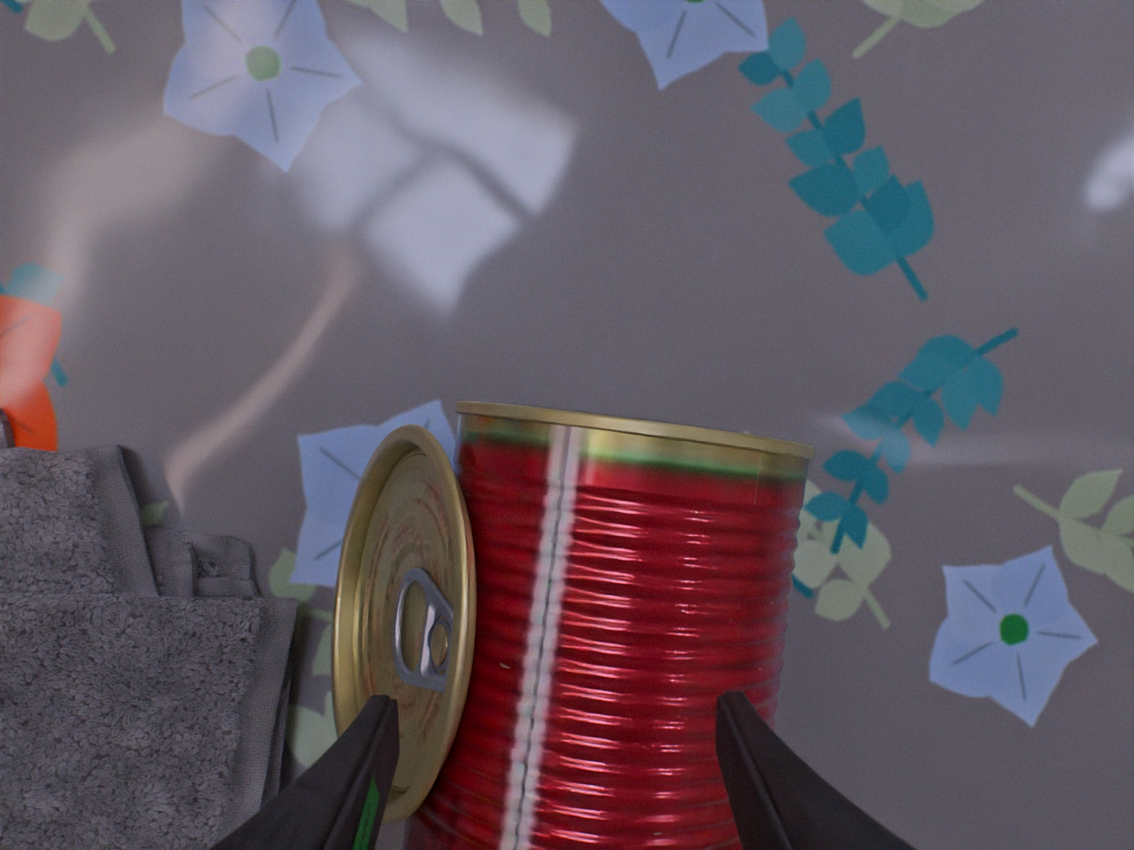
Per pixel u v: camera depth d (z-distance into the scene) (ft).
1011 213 0.879
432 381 0.829
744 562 0.594
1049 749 0.891
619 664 0.567
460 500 0.602
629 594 0.568
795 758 0.407
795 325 0.860
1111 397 0.892
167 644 0.722
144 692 0.725
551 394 0.840
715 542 0.579
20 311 0.795
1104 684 0.896
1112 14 0.885
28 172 0.793
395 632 0.693
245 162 0.810
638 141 0.843
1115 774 0.898
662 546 0.569
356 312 0.822
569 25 0.836
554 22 0.834
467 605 0.569
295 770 0.823
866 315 0.867
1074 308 0.887
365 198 0.821
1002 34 0.875
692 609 0.575
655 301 0.847
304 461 0.819
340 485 0.823
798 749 0.867
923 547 0.876
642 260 0.846
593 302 0.842
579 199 0.839
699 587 0.576
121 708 0.720
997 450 0.882
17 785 0.699
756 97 0.853
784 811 0.367
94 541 0.748
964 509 0.879
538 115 0.834
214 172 0.808
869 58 0.863
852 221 0.864
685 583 0.574
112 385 0.803
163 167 0.804
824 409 0.864
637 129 0.843
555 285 0.838
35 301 0.796
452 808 0.603
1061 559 0.890
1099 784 0.897
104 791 0.715
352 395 0.823
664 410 0.850
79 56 0.796
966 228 0.875
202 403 0.810
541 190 0.836
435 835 0.612
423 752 0.629
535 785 0.570
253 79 0.810
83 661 0.704
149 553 0.774
